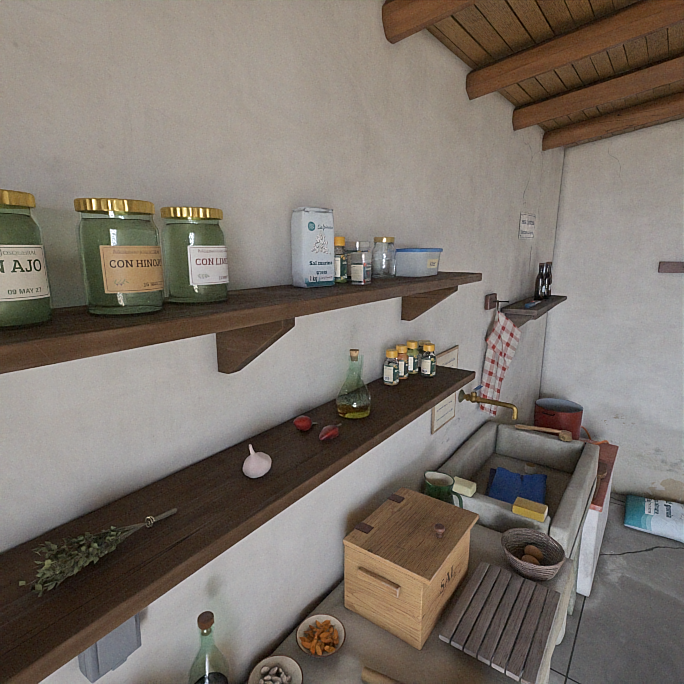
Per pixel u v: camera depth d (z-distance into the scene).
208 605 0.944
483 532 1.565
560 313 3.318
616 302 3.108
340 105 1.093
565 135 2.554
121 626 0.731
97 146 0.657
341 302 0.811
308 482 0.796
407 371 1.385
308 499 1.184
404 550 1.161
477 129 1.818
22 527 0.641
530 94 2.033
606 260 3.099
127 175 0.696
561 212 3.205
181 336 0.547
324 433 0.943
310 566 1.232
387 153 1.291
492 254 2.171
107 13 0.650
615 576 2.498
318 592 1.281
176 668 0.897
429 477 1.571
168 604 0.860
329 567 1.312
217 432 0.903
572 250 3.205
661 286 2.953
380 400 1.202
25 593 0.550
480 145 1.867
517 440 2.278
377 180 1.266
